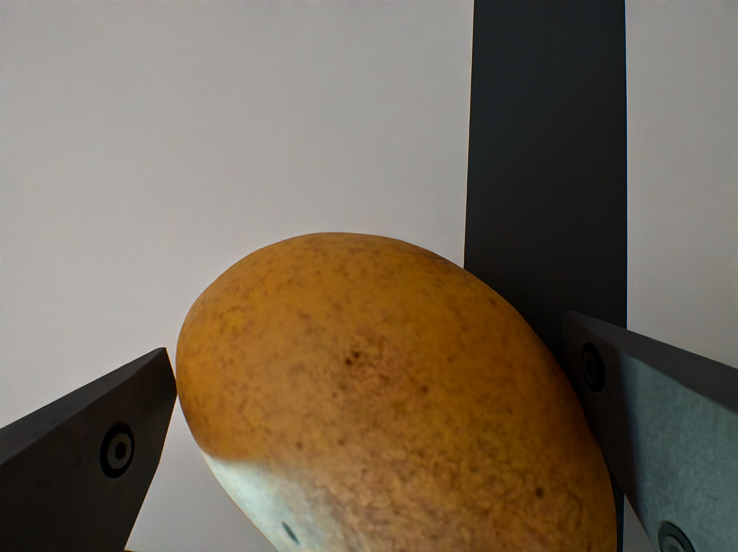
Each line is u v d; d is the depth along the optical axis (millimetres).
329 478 75
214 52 153
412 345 78
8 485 60
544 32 136
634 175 128
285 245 93
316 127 144
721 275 121
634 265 125
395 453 74
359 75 144
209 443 84
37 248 155
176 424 140
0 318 155
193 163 150
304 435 76
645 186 127
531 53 136
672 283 123
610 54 132
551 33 136
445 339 79
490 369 79
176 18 157
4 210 159
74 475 71
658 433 69
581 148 131
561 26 136
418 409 74
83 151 157
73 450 71
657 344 76
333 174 142
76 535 70
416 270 85
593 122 131
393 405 75
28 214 157
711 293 121
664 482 69
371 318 79
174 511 137
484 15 140
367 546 75
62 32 164
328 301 81
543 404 80
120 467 80
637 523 118
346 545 75
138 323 146
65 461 69
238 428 80
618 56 132
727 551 59
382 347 77
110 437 78
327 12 148
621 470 80
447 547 73
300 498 76
